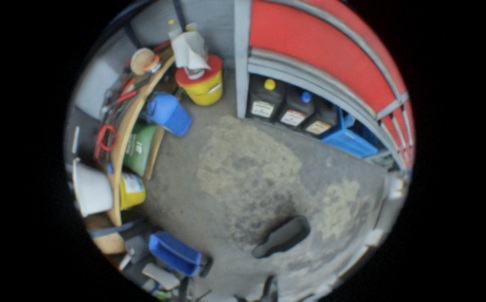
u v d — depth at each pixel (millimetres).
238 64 305
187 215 537
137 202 466
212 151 640
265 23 147
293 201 557
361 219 422
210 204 560
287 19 118
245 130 671
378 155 384
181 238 484
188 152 638
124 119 351
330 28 83
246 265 428
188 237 491
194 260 282
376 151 381
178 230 502
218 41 559
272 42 197
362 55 78
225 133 667
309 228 442
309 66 212
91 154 252
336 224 472
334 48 127
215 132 669
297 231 493
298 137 657
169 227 503
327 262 329
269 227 519
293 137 657
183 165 617
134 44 369
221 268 415
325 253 387
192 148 644
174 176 599
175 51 297
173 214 533
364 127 610
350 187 546
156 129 627
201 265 349
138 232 317
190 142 654
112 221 200
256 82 493
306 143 646
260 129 671
